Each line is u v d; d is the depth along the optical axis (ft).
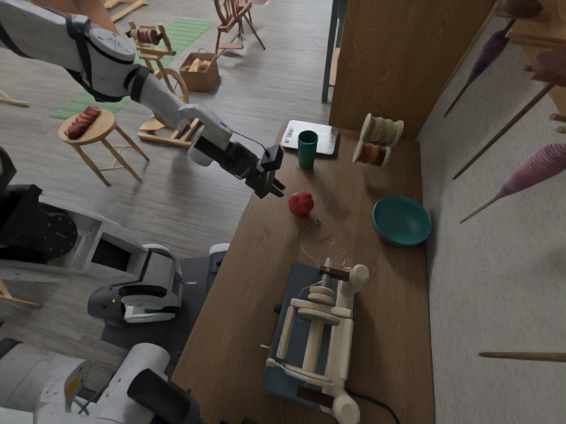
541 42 1.168
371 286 2.130
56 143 6.784
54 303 4.388
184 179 6.004
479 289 1.498
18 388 0.980
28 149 6.657
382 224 2.451
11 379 0.987
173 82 8.502
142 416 1.057
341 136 3.235
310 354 1.311
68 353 3.951
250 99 7.888
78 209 1.884
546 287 1.085
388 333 1.923
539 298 1.106
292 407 1.675
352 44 2.606
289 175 2.859
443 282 1.910
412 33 2.387
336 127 3.570
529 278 1.178
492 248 1.465
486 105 1.857
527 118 1.415
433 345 1.858
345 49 2.664
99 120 4.964
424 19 2.274
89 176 6.087
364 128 2.312
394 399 1.695
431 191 2.495
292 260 2.270
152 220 5.349
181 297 3.593
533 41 1.171
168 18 11.707
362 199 2.655
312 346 1.331
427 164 2.758
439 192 2.313
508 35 1.227
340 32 8.186
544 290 1.091
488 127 1.770
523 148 1.395
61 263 4.812
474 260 1.603
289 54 9.573
